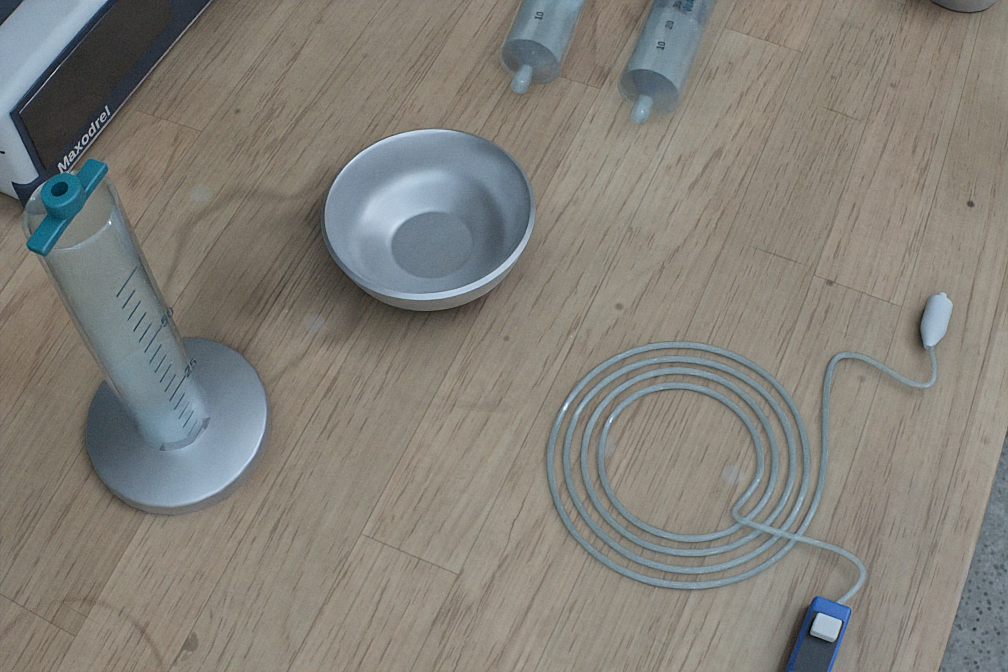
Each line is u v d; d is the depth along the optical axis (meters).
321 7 0.644
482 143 0.550
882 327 0.534
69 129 0.568
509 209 0.550
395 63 0.621
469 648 0.465
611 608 0.472
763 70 0.614
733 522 0.489
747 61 0.617
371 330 0.539
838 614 0.455
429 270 0.546
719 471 0.501
